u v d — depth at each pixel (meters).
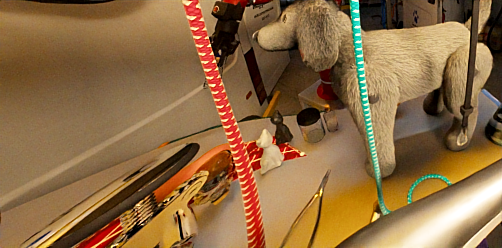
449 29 0.443
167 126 0.682
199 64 0.810
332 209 0.284
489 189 0.148
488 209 0.136
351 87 0.305
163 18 0.695
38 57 0.517
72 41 0.547
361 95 0.214
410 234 0.119
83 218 0.201
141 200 0.212
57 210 0.351
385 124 0.325
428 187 0.329
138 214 0.227
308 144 0.426
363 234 0.121
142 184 0.214
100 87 0.572
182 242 0.264
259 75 1.396
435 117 0.564
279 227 0.267
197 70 0.797
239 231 0.271
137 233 0.227
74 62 0.544
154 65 0.657
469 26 0.480
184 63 0.744
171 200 0.243
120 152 0.604
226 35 0.498
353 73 0.314
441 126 0.523
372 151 0.231
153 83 0.654
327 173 0.350
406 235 0.118
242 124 0.458
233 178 0.331
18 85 0.502
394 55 0.362
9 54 0.500
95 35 0.571
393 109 0.334
